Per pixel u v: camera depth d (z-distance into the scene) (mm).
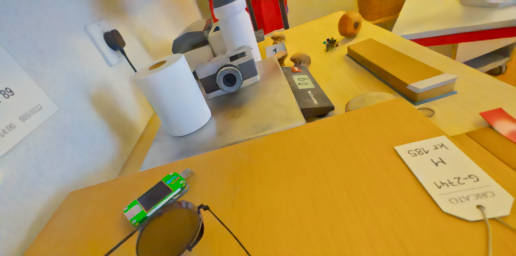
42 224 298
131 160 465
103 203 263
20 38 334
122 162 467
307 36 699
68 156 358
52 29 391
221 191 218
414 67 360
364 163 191
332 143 220
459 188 150
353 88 408
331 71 482
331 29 679
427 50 425
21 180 288
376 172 180
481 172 153
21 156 295
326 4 2158
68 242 232
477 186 147
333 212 167
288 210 180
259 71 495
